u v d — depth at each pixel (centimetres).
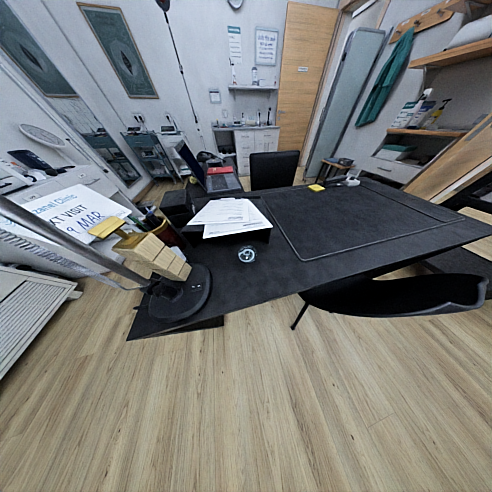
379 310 27.5
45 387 62.7
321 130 185.5
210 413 56.7
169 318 22.5
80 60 154.0
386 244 37.9
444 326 79.2
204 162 108.5
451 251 99.3
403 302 29.2
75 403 59.1
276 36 176.0
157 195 219.2
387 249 36.5
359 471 47.1
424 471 47.0
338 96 159.5
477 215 165.2
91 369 67.1
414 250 36.1
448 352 70.5
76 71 146.3
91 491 45.0
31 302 72.7
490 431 52.8
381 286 45.1
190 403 58.8
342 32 181.1
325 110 174.1
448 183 105.5
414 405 57.8
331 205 54.3
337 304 42.4
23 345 67.3
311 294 51.8
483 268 88.1
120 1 135.1
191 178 70.7
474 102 95.4
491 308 86.2
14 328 66.0
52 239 9.6
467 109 98.5
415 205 52.9
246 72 194.7
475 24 80.1
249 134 222.2
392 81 128.7
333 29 176.4
